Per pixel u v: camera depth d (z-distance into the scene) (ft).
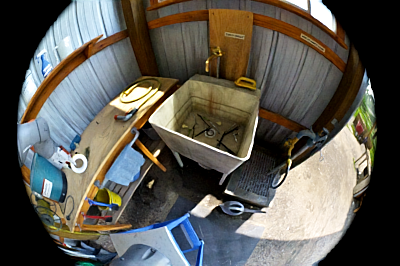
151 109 2.388
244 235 2.512
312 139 1.438
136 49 2.504
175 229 2.156
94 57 1.667
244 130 2.907
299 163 2.529
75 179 1.246
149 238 1.038
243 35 1.578
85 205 1.102
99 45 1.526
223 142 2.763
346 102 0.684
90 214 2.371
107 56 2.016
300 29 0.774
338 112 0.994
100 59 1.866
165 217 3.152
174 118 2.754
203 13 1.501
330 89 1.169
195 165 4.292
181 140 1.886
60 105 1.238
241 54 1.953
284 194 3.128
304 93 1.825
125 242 0.918
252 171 3.394
